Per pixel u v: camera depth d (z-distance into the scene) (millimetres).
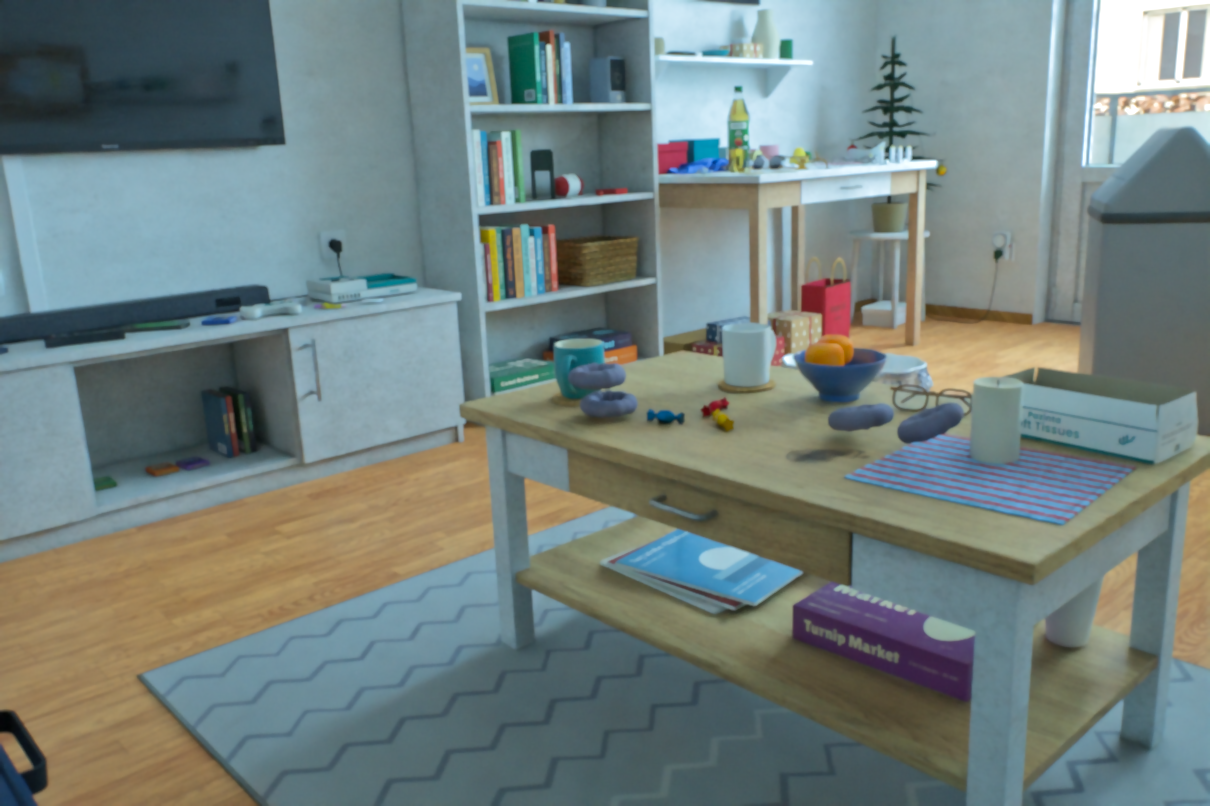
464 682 1689
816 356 1586
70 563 2281
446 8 2971
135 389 2765
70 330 2499
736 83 4234
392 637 1856
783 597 1621
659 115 3967
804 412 1567
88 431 2701
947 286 4826
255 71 2822
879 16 4811
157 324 2551
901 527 1099
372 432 2862
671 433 1485
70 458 2336
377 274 3078
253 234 2953
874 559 1180
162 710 1652
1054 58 4296
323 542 2341
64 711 1662
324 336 2717
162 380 2810
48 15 2465
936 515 1125
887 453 1350
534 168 3410
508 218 3515
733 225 4360
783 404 1619
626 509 1494
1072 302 4500
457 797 1389
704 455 1374
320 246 3096
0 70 2416
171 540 2394
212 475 2616
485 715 1587
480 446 3045
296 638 1868
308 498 2647
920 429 1300
